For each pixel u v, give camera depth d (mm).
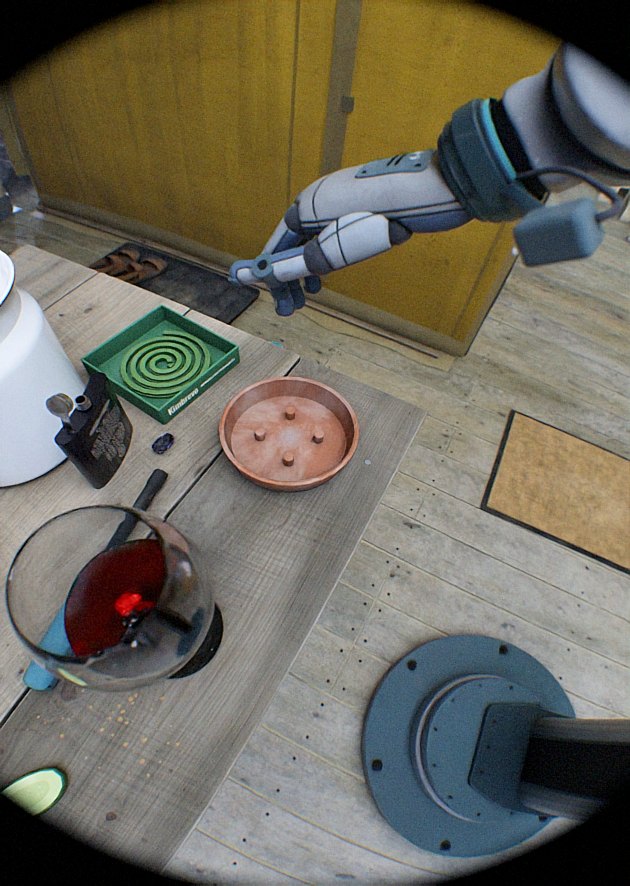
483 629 1090
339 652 1037
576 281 2078
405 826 788
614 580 1186
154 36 1163
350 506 458
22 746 304
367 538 1215
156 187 1701
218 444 491
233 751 323
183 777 308
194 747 322
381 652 1043
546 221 133
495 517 1287
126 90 1380
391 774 851
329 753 906
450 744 817
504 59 859
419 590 1140
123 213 1918
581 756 636
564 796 611
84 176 1833
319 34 993
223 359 527
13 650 349
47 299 615
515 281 2016
